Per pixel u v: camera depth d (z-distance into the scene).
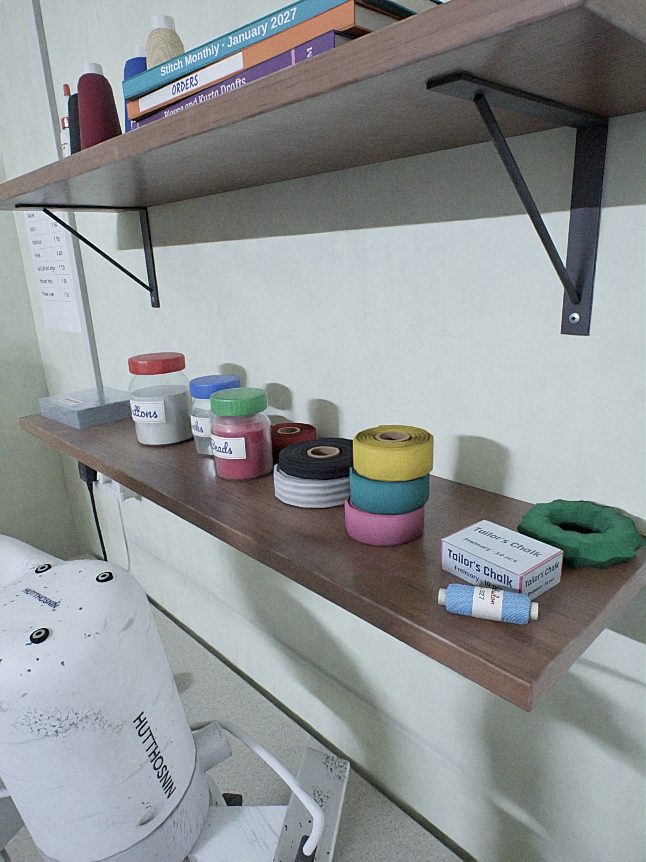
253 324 0.704
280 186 0.611
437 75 0.266
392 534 0.415
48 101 0.940
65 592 0.229
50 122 0.953
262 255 0.660
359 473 0.416
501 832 0.604
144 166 0.476
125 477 0.594
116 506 1.197
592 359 0.419
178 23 0.670
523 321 0.450
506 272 0.450
